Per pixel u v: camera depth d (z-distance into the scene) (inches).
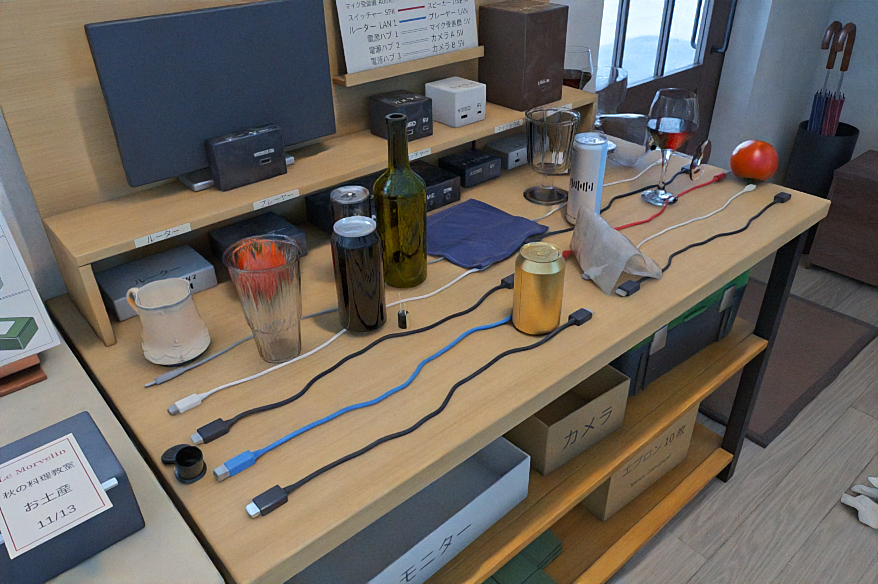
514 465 42.10
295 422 30.41
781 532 60.51
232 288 40.41
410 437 29.49
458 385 32.22
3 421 29.60
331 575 37.74
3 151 35.47
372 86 47.16
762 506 63.01
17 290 32.03
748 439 70.40
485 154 54.62
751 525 61.21
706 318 52.61
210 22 35.81
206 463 28.36
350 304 34.73
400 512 41.40
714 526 61.13
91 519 22.92
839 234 94.65
